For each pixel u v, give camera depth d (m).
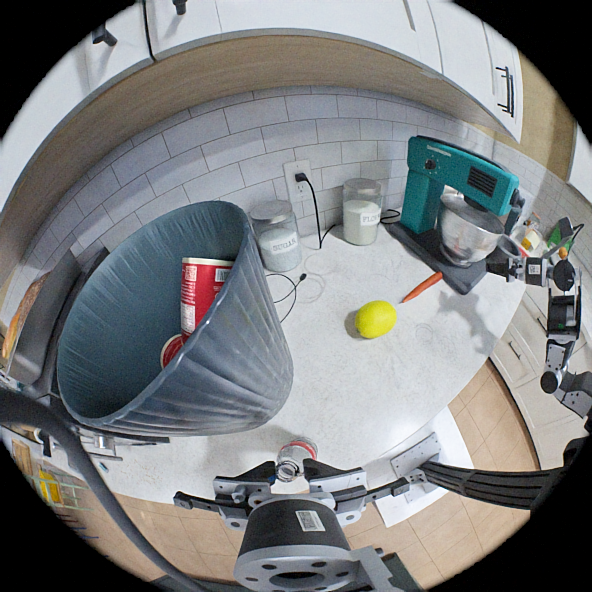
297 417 0.294
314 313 0.436
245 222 0.131
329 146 0.434
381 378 0.314
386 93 0.323
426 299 0.405
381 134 0.438
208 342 0.081
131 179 0.289
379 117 0.390
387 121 0.404
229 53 0.078
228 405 0.117
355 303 0.436
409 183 0.451
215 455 0.250
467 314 0.350
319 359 0.363
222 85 0.177
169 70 0.066
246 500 0.071
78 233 0.273
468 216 0.404
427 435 0.475
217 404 0.104
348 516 0.054
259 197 0.481
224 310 0.089
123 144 0.218
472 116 0.250
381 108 0.365
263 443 0.266
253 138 0.357
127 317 0.212
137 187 0.311
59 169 0.080
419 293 0.404
